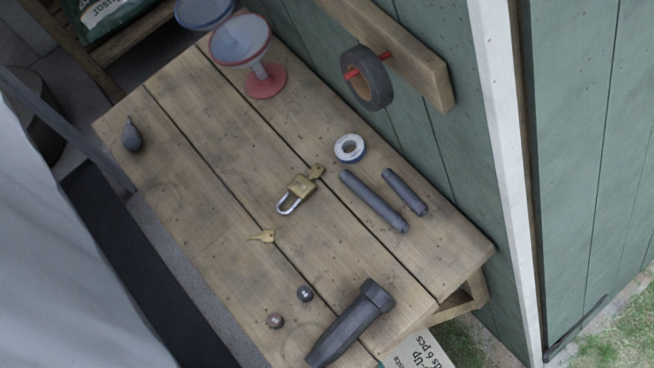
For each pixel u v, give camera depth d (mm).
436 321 1219
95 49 1949
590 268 1322
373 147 1035
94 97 2119
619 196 1109
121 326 858
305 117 1057
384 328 929
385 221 988
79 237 980
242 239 979
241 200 1003
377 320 934
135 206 1961
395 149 1042
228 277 957
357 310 892
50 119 1575
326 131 1046
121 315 902
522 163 717
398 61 638
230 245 975
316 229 984
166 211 997
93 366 683
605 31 639
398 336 928
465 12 493
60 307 714
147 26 1978
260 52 965
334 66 961
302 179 998
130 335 862
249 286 952
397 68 657
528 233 894
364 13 616
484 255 973
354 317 890
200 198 1005
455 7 500
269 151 1034
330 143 1038
